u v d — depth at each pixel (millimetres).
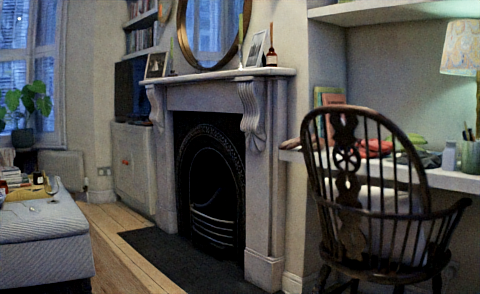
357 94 1853
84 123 3518
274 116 1817
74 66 3478
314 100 1735
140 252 2423
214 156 2653
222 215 2728
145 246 2525
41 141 3646
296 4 1722
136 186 3196
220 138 2238
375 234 1220
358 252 1197
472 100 1361
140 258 2337
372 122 1796
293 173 1838
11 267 1442
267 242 1891
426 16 1423
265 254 1916
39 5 3478
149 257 2341
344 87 1891
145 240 2639
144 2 3186
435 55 1482
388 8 1369
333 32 1806
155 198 3003
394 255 1191
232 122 2161
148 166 2942
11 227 1455
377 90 1755
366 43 1774
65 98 3546
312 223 1830
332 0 1787
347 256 1248
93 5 3354
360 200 1123
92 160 3543
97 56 3433
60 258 1595
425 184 1002
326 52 1782
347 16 1590
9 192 1883
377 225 1191
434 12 1332
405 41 1597
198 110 2343
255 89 1785
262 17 1920
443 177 1047
